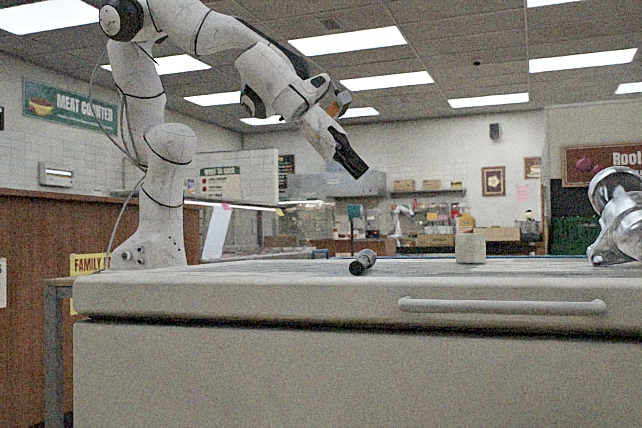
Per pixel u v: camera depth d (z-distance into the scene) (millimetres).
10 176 6814
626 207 911
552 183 4126
